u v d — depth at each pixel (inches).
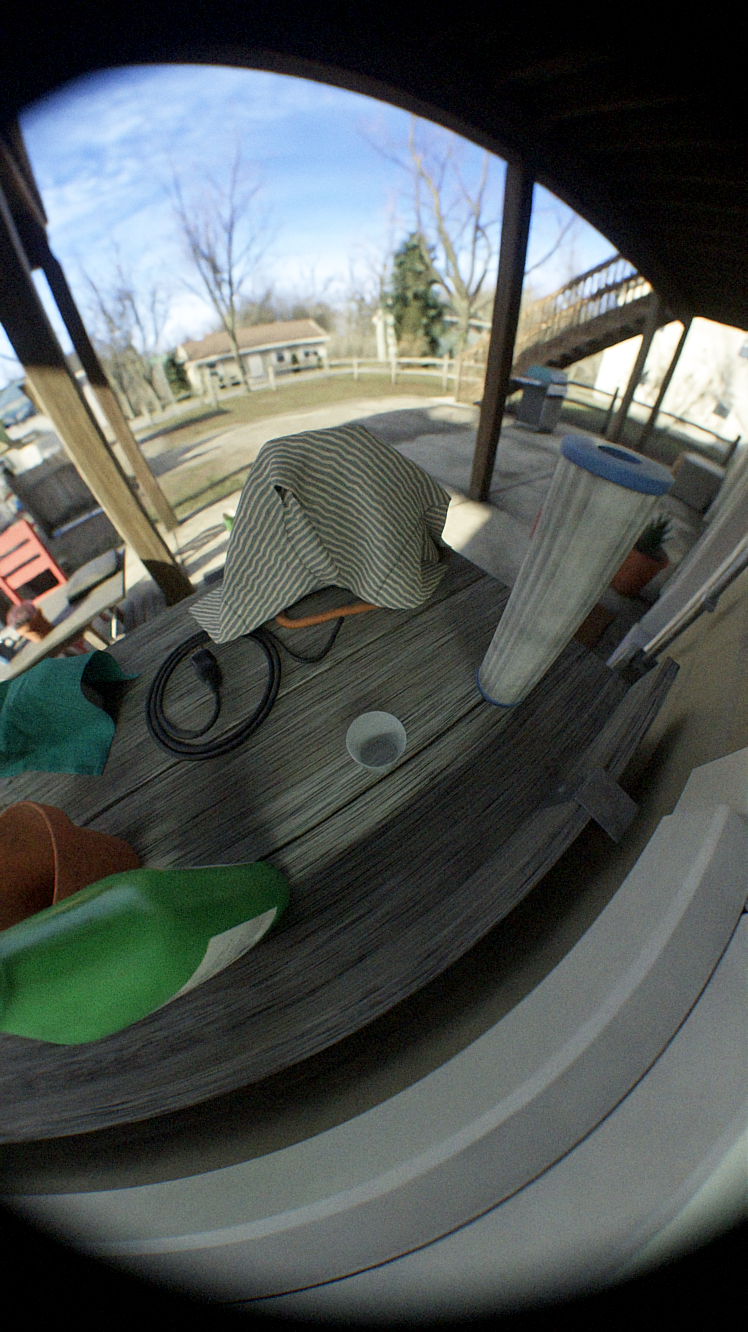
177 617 15.64
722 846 3.06
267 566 12.26
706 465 90.59
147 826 9.11
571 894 6.69
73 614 34.13
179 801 9.77
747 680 6.23
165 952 2.84
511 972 5.35
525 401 145.20
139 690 12.78
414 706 11.91
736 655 8.42
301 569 12.34
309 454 9.92
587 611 6.88
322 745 11.10
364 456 10.40
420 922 7.15
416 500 12.43
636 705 8.80
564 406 258.05
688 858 3.35
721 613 12.40
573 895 6.58
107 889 3.00
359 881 8.34
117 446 113.80
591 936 3.75
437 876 8.33
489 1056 2.55
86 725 10.94
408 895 8.03
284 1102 3.60
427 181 157.72
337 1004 4.63
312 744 11.13
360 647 13.76
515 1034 2.73
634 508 4.22
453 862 8.55
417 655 13.33
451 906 6.79
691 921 2.55
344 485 10.86
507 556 71.60
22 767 9.99
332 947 7.12
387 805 9.76
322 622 14.71
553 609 6.96
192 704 12.26
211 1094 2.82
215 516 94.19
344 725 11.55
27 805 5.48
